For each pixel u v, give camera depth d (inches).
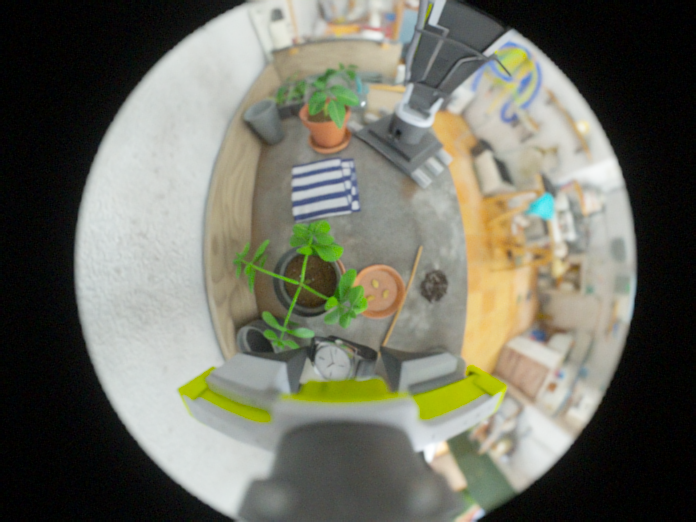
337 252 6.88
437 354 3.27
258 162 11.49
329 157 11.77
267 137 10.06
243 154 8.91
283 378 2.51
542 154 16.26
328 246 6.70
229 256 8.64
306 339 11.76
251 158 10.23
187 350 4.36
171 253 4.40
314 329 11.79
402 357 3.45
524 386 26.24
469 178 47.36
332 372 4.08
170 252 4.33
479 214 47.51
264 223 11.59
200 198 6.32
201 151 5.22
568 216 13.93
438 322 12.18
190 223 5.78
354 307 6.26
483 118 36.05
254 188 11.51
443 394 2.00
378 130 10.21
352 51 7.29
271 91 9.57
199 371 4.61
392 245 11.99
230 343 7.25
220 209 7.48
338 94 5.26
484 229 47.62
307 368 9.95
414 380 2.55
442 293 11.93
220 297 7.32
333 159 11.69
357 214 11.88
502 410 30.35
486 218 47.69
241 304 9.45
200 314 6.19
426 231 12.09
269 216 11.61
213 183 6.60
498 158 35.44
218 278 7.35
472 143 47.68
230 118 6.67
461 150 47.33
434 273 12.13
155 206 2.92
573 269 24.23
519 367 33.78
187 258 5.65
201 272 6.81
